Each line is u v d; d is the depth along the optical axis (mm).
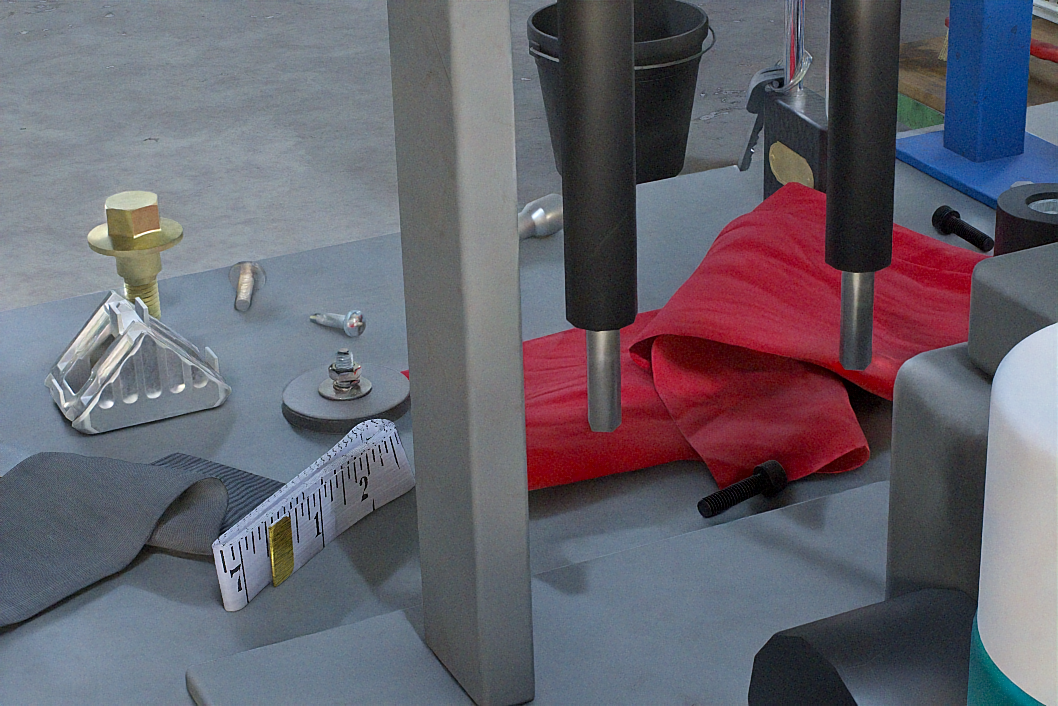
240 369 773
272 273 851
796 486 683
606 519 668
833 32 556
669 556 631
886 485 665
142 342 725
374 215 3271
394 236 882
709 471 694
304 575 644
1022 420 305
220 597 634
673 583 618
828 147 569
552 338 786
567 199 539
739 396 724
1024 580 310
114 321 740
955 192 907
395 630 600
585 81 522
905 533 493
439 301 528
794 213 827
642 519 668
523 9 4231
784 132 868
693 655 584
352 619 621
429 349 541
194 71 3941
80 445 724
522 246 868
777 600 608
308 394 739
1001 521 313
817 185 850
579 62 520
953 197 902
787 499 676
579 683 574
